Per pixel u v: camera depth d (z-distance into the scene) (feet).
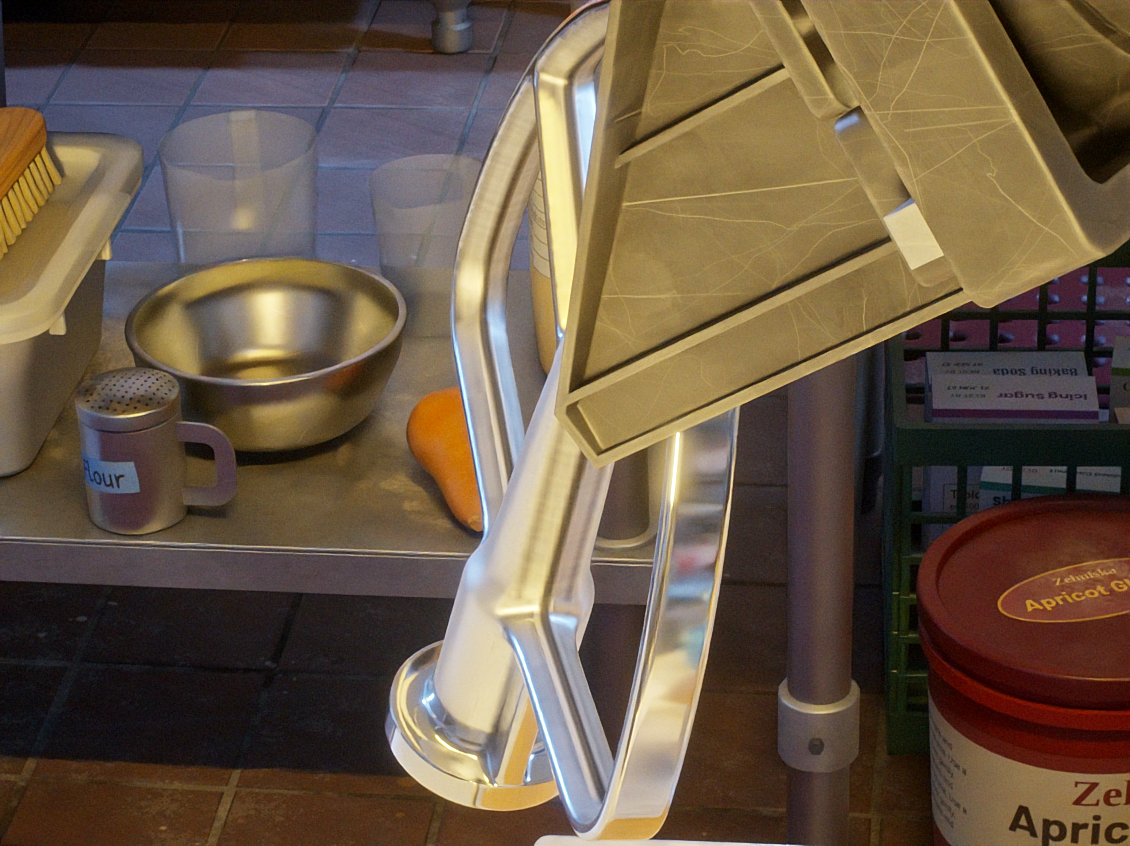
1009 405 8.085
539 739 1.836
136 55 12.173
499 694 1.797
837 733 6.934
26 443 7.551
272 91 11.817
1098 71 1.307
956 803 7.287
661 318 1.477
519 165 1.837
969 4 1.224
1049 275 1.246
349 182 11.100
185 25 12.425
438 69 11.945
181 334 7.873
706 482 1.518
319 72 11.959
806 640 6.844
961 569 7.310
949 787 7.298
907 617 7.837
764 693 8.308
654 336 1.483
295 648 8.549
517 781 1.813
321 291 7.942
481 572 1.770
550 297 7.712
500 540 1.752
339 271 7.894
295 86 11.851
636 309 1.483
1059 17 1.282
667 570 1.525
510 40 12.173
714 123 1.420
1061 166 1.231
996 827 7.198
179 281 7.844
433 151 11.300
